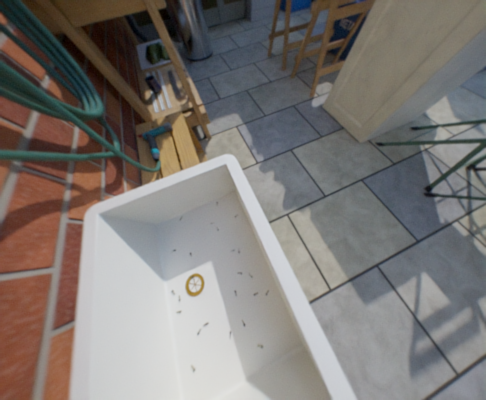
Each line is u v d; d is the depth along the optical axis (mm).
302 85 1246
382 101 736
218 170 343
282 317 349
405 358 519
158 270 396
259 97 1217
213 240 438
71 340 223
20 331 185
